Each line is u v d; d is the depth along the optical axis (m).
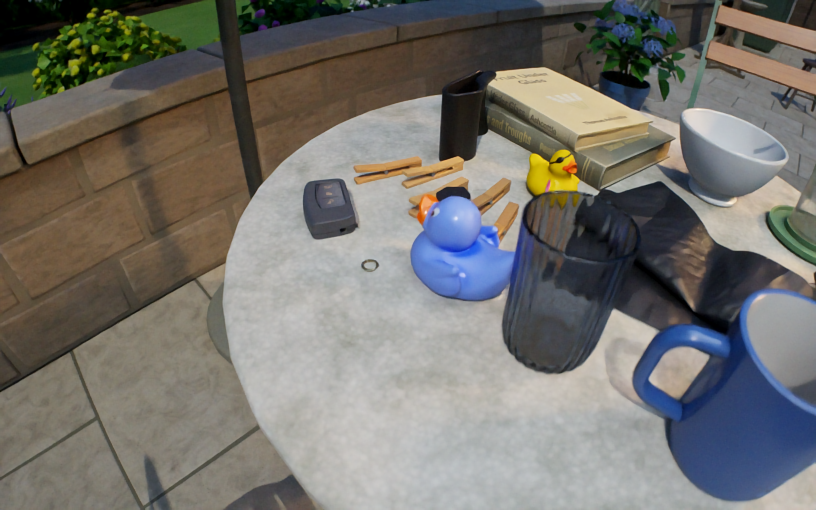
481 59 1.936
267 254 0.359
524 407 0.259
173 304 1.268
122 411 0.971
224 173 1.277
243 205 1.385
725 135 0.469
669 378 0.274
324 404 0.257
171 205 1.185
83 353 1.092
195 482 0.859
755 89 3.572
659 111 2.701
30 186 0.848
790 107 3.279
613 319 0.316
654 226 0.368
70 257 1.000
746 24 0.981
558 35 2.330
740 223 0.423
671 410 0.226
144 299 1.241
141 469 0.862
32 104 0.959
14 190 0.822
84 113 0.876
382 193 0.434
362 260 0.357
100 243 1.057
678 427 0.226
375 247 0.370
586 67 2.782
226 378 1.083
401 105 0.611
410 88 1.699
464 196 0.361
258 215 0.401
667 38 2.043
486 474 0.226
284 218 0.398
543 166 0.432
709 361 0.213
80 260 1.027
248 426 0.984
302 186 0.440
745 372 0.173
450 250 0.314
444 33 1.681
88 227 1.011
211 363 1.115
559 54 2.434
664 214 0.382
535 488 0.220
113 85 1.028
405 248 0.371
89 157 0.936
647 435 0.242
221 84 1.105
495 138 0.538
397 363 0.282
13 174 0.807
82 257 1.029
